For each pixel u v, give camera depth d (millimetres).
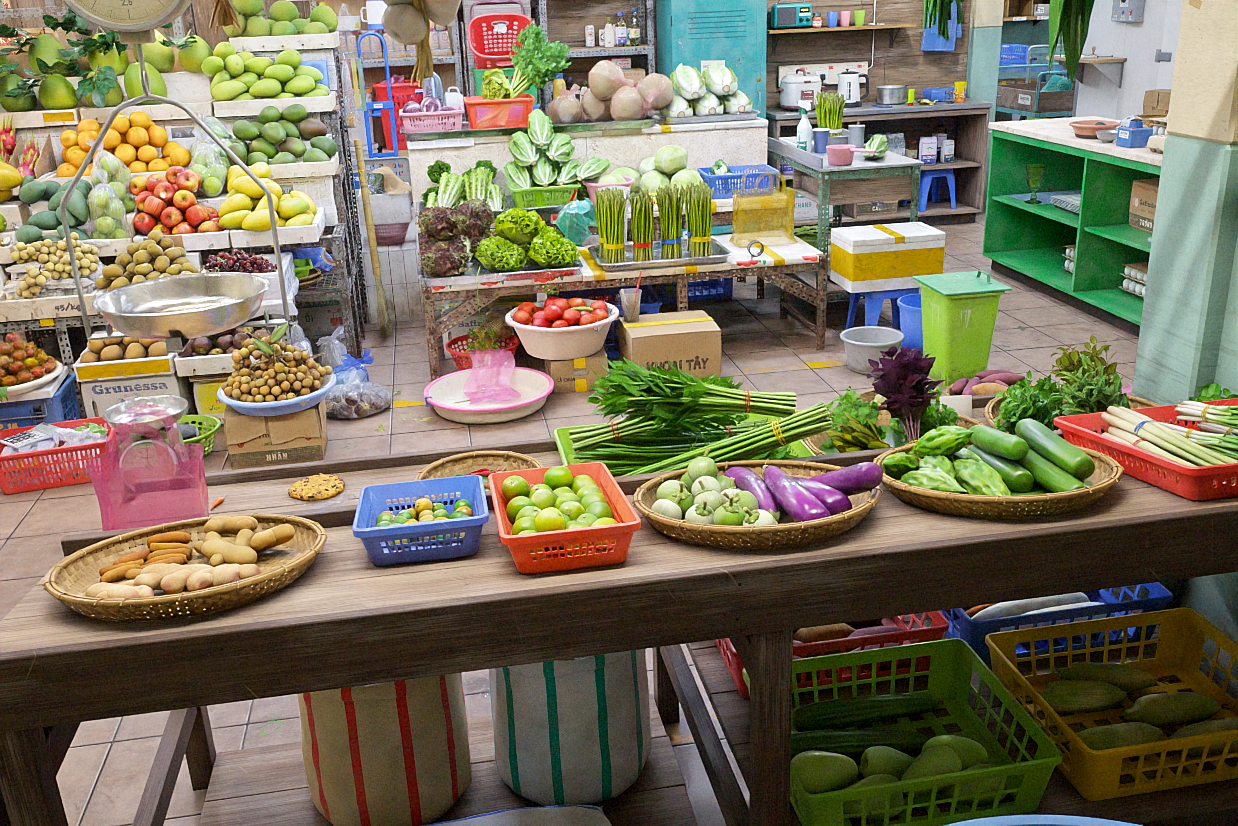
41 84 4962
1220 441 1859
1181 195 2283
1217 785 1897
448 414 4394
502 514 1679
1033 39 12656
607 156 5555
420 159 5403
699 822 2246
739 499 1682
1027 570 1587
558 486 1820
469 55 6907
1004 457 1786
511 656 1488
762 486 1740
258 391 3927
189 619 1462
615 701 2142
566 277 4777
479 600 1456
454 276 4709
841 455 1965
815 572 1526
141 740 2567
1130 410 1967
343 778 2093
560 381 4671
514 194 5196
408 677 1471
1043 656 2169
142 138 4859
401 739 2067
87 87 4875
